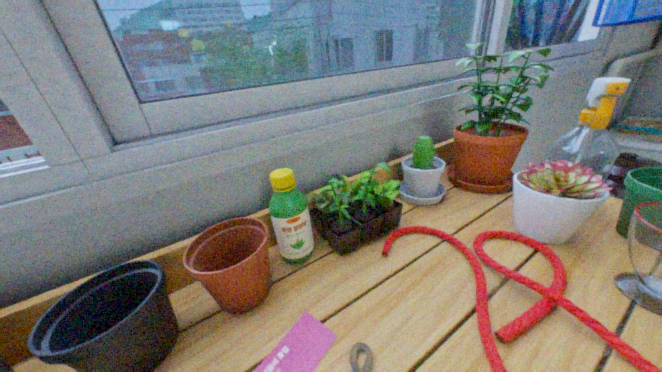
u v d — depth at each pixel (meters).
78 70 0.279
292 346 0.254
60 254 0.288
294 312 0.290
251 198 0.395
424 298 0.287
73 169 0.279
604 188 0.291
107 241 0.309
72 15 0.263
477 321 0.256
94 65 0.284
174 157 0.330
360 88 0.498
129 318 0.208
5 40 0.224
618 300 0.259
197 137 0.336
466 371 0.217
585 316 0.231
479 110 0.475
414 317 0.268
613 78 0.340
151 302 0.227
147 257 0.313
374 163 0.522
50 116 0.256
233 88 0.376
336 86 0.466
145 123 0.328
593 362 0.212
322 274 0.339
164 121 0.339
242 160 0.366
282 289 0.323
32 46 0.234
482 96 0.414
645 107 1.584
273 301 0.308
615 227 0.353
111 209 0.299
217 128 0.360
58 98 0.254
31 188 0.266
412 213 0.448
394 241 0.384
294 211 0.321
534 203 0.326
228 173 0.362
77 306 0.245
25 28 0.228
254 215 0.378
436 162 0.484
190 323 0.293
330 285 0.320
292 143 0.401
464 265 0.325
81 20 0.267
